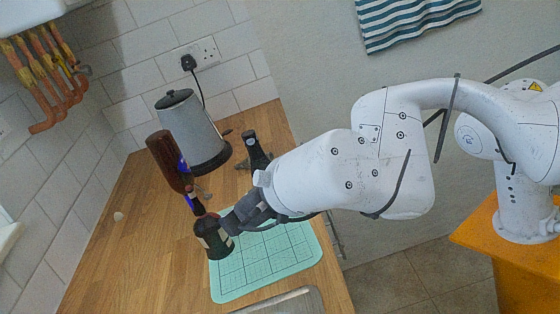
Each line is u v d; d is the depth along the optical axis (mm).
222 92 1526
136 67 1450
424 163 437
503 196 832
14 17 888
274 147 1222
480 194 1890
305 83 1558
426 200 431
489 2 1508
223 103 1545
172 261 919
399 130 433
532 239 832
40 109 1137
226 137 1406
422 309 1681
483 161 1812
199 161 1213
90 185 1245
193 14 1396
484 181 1860
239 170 1174
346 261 1972
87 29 1378
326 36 1490
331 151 390
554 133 394
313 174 397
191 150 1198
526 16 1547
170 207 1128
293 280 749
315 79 1556
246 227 502
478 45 1575
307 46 1498
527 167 428
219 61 1475
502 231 873
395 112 437
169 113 1155
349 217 1859
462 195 1880
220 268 840
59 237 1018
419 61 1574
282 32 1466
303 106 1598
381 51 1539
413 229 1934
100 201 1268
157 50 1433
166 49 1435
